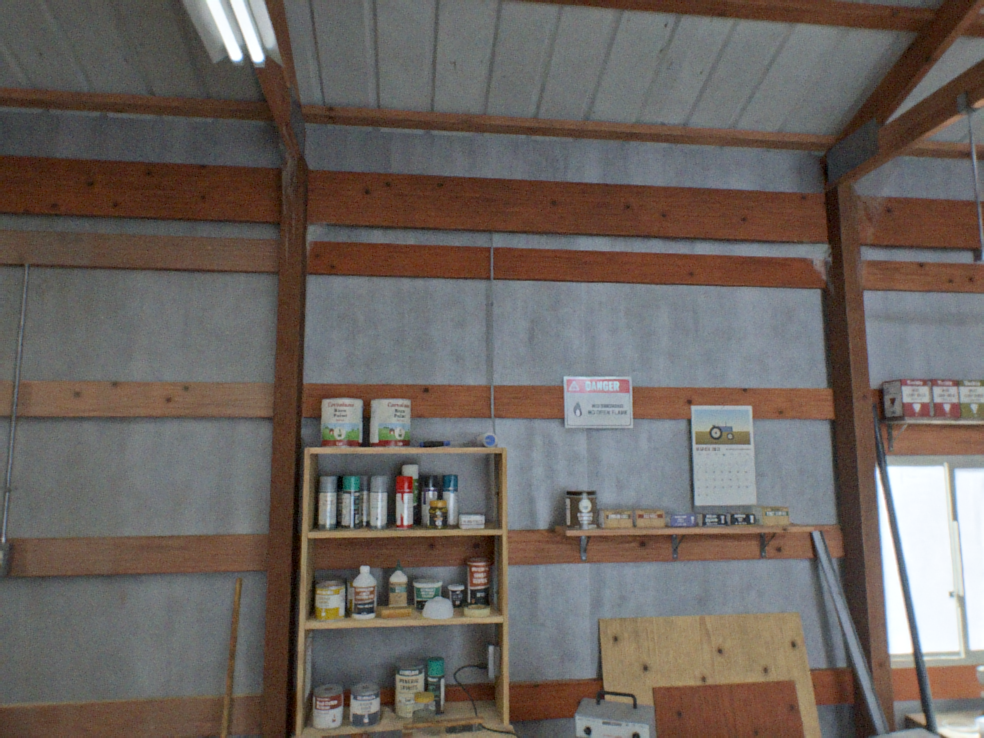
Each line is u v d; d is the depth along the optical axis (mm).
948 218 3248
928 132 2587
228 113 2860
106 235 2799
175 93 2804
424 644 2784
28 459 2691
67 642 2626
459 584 2832
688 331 3097
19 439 2697
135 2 2434
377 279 2953
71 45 2597
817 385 3140
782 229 3134
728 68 2804
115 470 2726
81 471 2710
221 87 2786
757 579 2989
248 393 2788
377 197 2919
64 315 2777
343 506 2616
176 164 2832
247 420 2812
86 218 2836
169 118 2922
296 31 2567
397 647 2770
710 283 3098
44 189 2754
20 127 2851
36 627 2619
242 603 2720
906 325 3235
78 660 2622
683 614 2929
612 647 2840
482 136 3096
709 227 3090
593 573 2905
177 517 2731
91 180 2781
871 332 3208
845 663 2989
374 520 2597
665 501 2983
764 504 3036
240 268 2848
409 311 2952
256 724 2634
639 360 3051
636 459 2991
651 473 2991
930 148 3209
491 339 2929
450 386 2893
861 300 3025
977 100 2364
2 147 2832
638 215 3055
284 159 2788
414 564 2782
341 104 2892
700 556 2931
